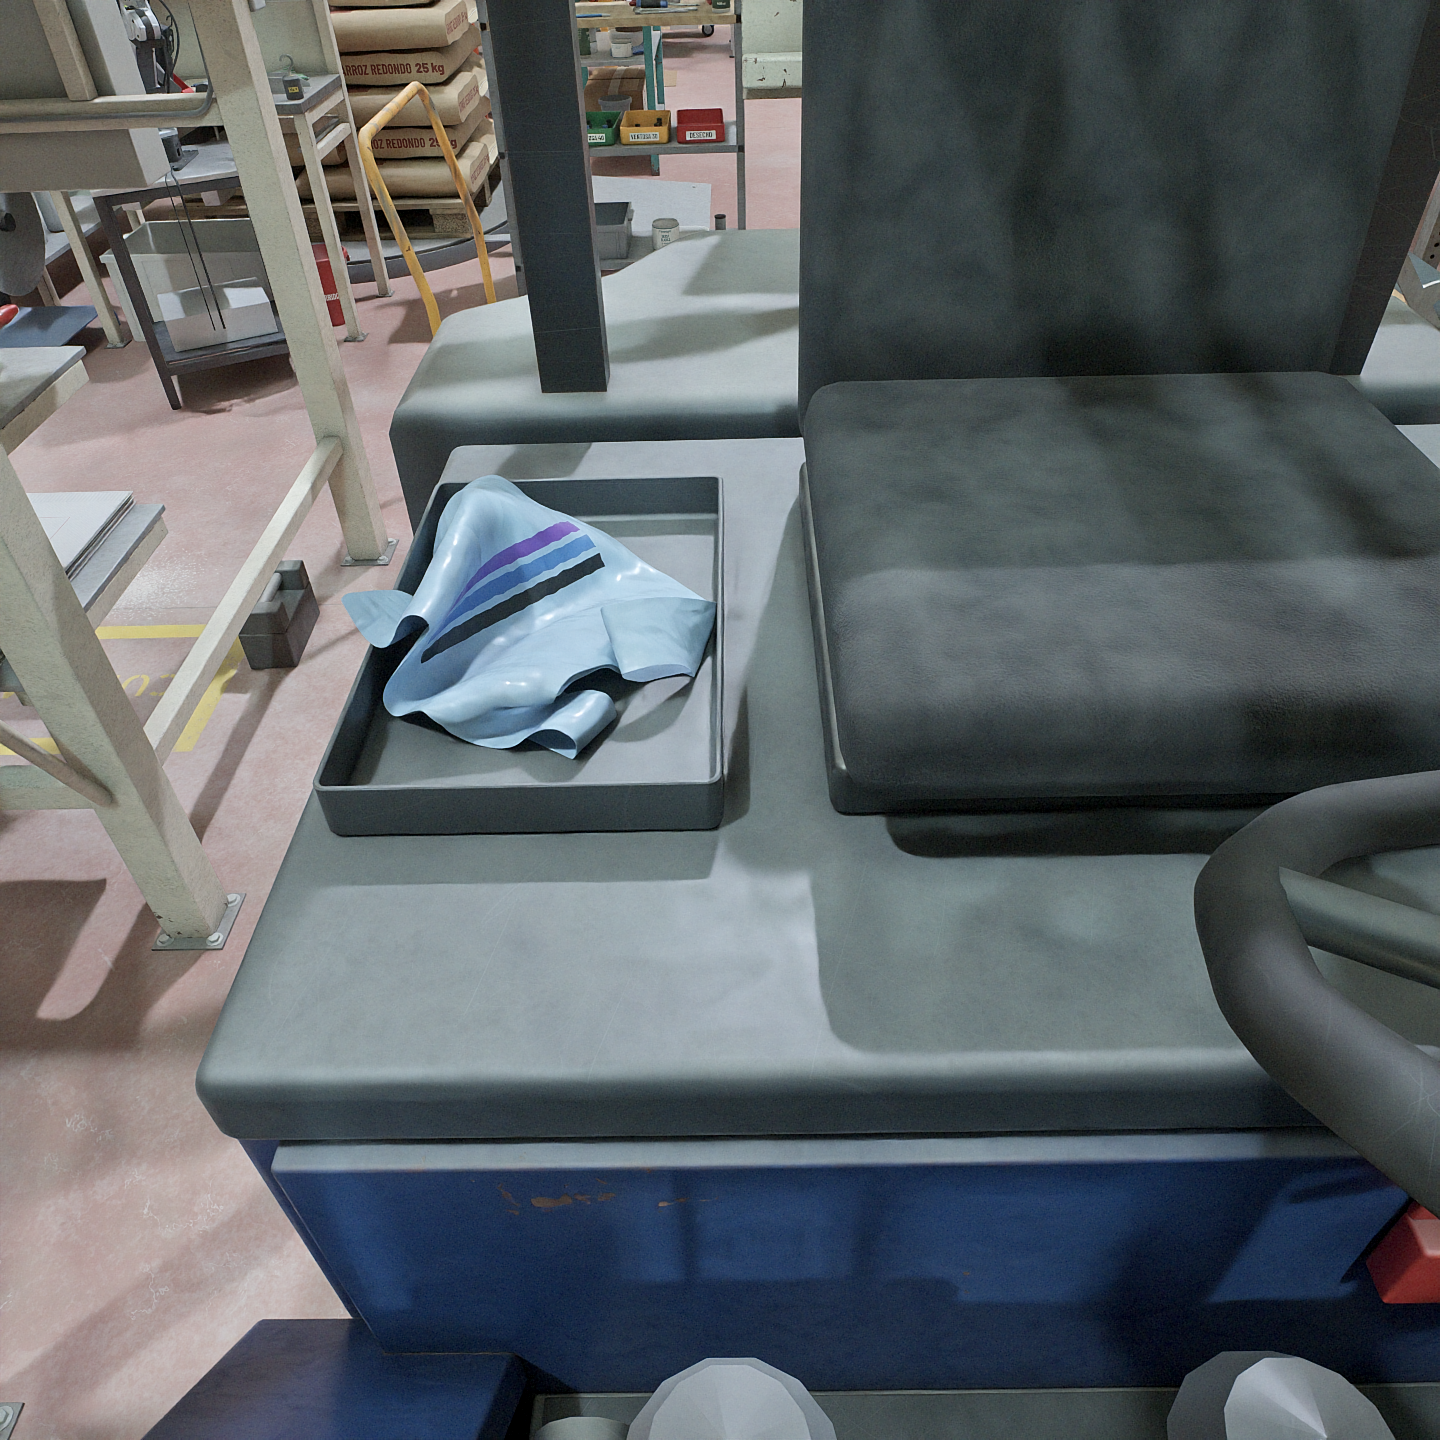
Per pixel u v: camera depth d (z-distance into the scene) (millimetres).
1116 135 818
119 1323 1358
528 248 1053
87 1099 1596
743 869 681
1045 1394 828
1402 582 657
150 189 3049
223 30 1960
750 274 1420
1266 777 604
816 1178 616
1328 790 401
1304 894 340
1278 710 584
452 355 1240
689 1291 719
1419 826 401
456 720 749
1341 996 274
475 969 628
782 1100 580
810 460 851
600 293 1109
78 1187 1494
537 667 767
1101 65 792
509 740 770
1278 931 303
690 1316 746
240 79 2012
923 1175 614
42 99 2076
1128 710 585
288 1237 1436
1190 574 669
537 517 882
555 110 968
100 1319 1362
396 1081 578
